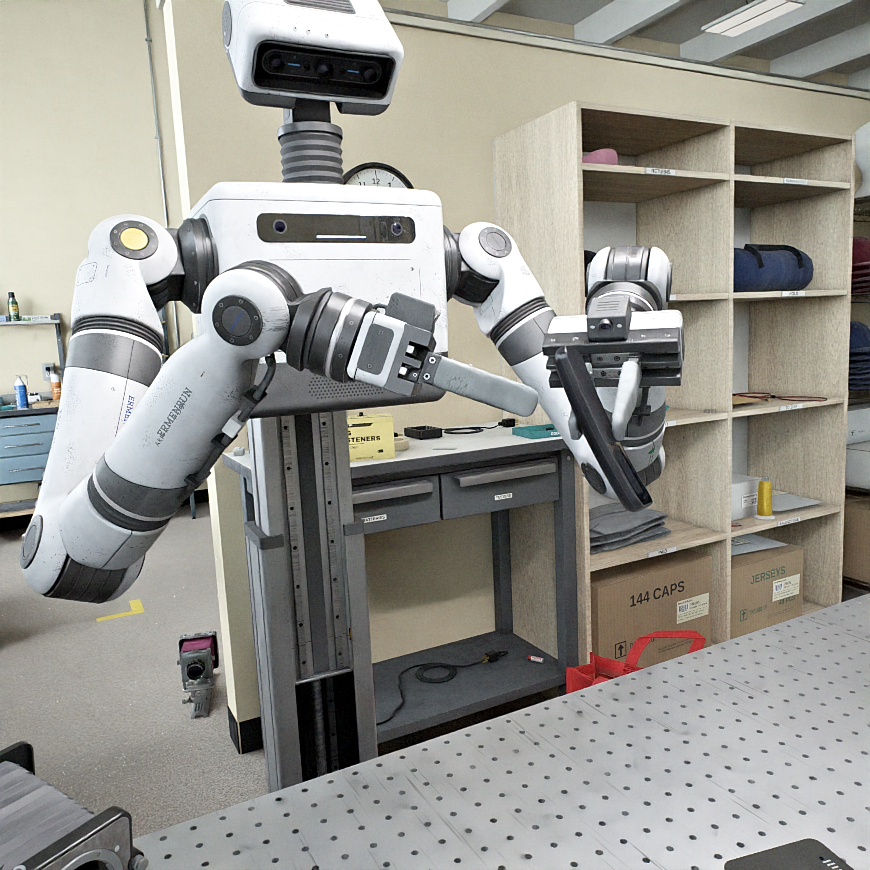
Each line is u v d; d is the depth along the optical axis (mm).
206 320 534
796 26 6261
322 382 880
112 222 794
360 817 645
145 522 618
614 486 529
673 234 2507
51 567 642
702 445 2495
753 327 2961
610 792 663
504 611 2456
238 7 818
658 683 857
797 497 2767
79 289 776
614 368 626
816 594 2840
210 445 595
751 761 698
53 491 684
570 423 570
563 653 2162
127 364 747
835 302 2646
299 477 1099
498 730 774
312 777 1251
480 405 2447
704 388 2461
